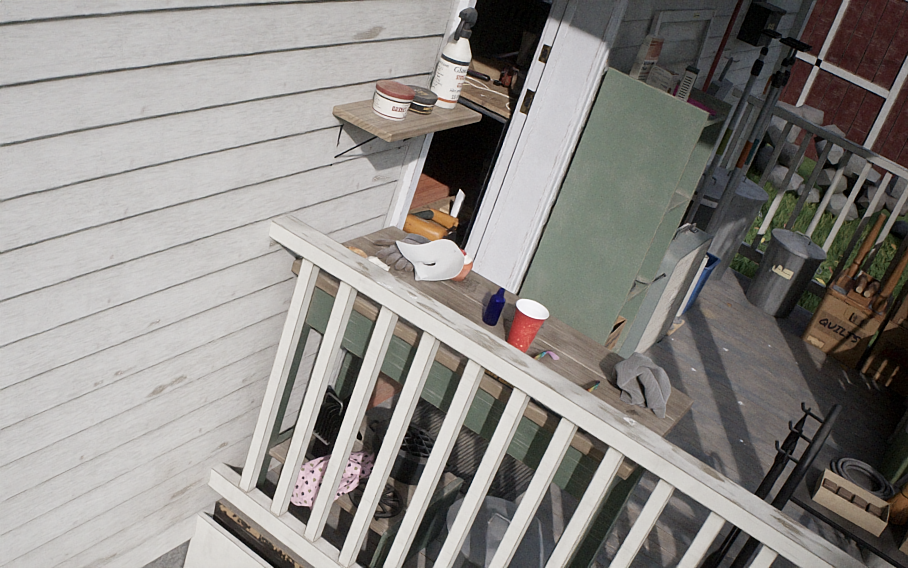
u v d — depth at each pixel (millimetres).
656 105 3320
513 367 2033
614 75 3383
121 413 2279
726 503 1813
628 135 3420
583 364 2363
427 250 2582
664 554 3123
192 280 2215
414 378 2227
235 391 2631
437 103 2439
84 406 2151
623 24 3365
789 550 1755
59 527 2320
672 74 3311
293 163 2260
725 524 3334
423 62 2457
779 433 3953
